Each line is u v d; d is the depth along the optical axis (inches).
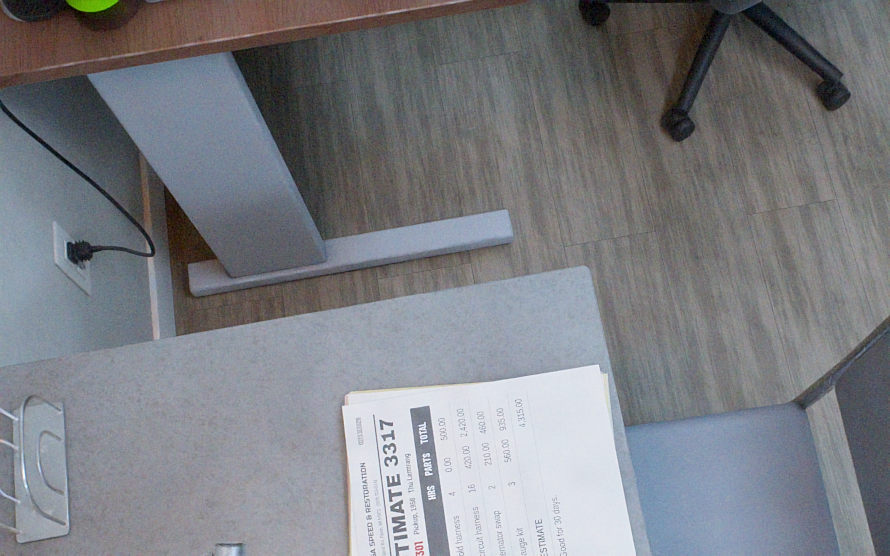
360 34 85.35
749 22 85.44
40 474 41.97
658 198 80.59
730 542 52.58
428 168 81.53
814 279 78.42
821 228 79.71
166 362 45.64
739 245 79.32
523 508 42.96
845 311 77.61
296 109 83.24
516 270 78.82
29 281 55.12
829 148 81.82
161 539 43.26
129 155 75.63
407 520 42.84
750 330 77.21
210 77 55.54
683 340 77.00
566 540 42.54
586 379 44.65
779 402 75.49
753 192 80.69
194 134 59.91
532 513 42.89
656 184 80.96
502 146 82.08
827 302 77.84
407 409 44.29
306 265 77.33
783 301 77.89
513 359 45.57
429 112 83.07
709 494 53.34
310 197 80.83
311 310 77.94
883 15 85.56
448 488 43.23
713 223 79.90
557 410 44.23
